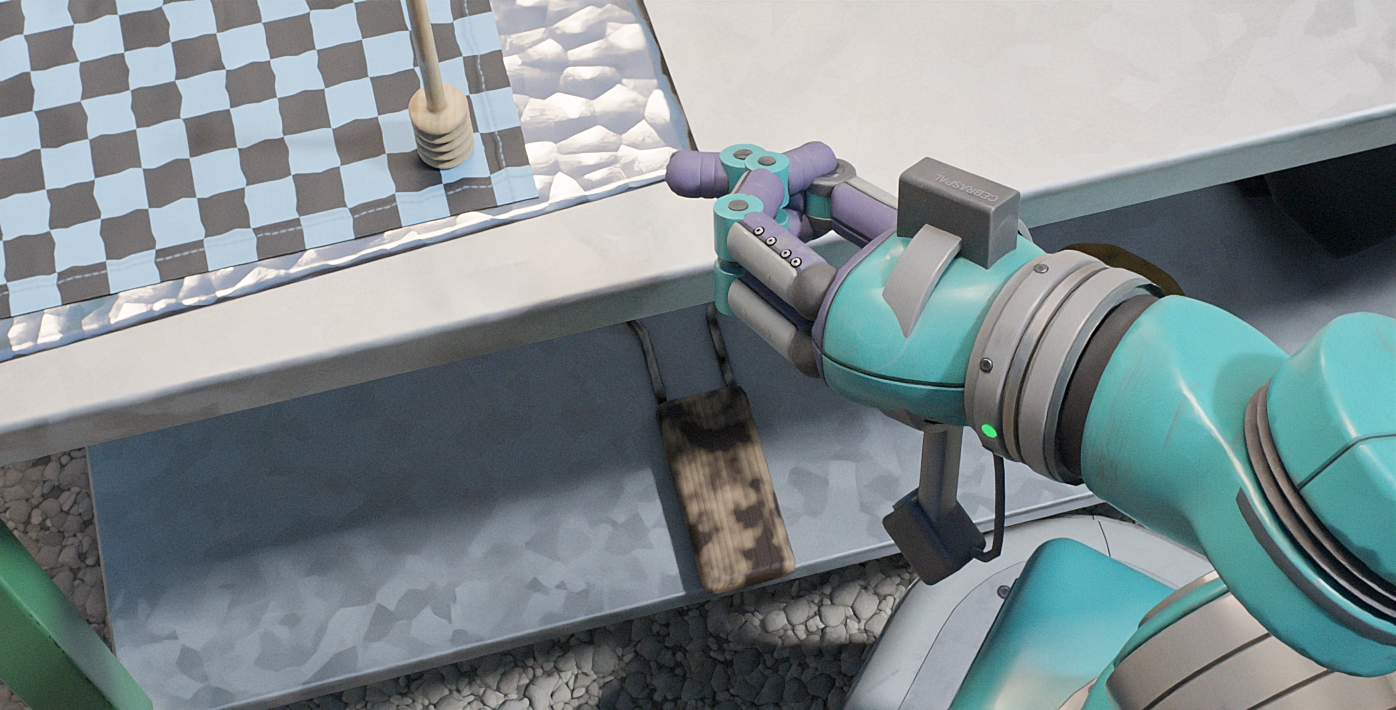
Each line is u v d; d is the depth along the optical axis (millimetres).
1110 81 744
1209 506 509
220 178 727
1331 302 1198
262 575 1127
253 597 1121
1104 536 1194
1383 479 473
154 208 721
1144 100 740
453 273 710
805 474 1152
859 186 629
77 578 1444
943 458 604
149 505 1146
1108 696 778
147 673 1102
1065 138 733
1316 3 759
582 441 1161
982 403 550
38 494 1473
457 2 760
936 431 589
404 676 1411
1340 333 503
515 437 1163
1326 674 722
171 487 1150
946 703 1148
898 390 563
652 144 733
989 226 552
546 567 1128
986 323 550
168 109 740
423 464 1156
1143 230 1220
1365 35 752
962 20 756
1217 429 509
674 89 743
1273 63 747
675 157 653
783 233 592
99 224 719
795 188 632
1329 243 1174
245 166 729
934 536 615
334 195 723
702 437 1145
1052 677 935
